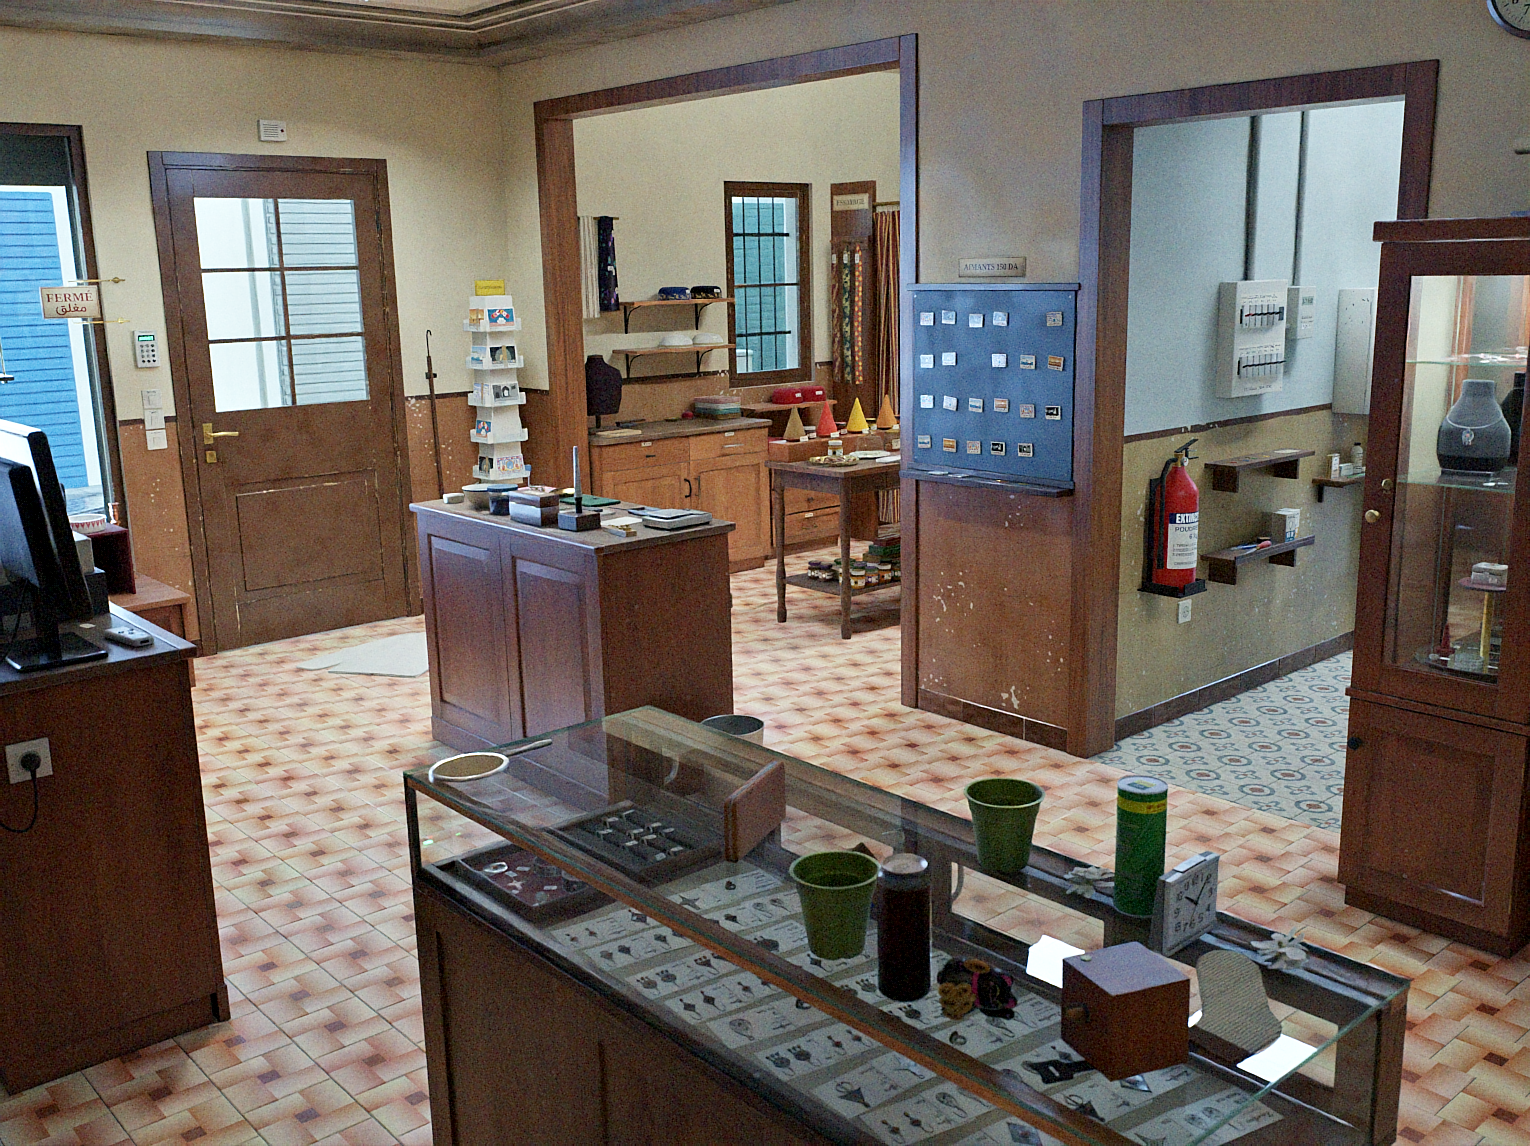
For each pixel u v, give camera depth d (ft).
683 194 26.185
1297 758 16.245
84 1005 10.278
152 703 10.283
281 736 17.750
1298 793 15.191
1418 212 12.558
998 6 15.638
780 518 22.454
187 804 10.563
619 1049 6.906
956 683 17.728
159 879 10.507
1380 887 12.168
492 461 22.845
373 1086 10.089
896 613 23.294
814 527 27.965
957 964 5.385
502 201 23.740
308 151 21.450
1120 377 15.702
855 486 21.402
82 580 9.441
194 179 20.419
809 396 28.220
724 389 27.513
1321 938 11.976
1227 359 17.013
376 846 14.299
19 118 18.827
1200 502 17.355
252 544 21.782
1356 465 19.423
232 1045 10.665
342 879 13.538
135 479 20.483
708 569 15.158
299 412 21.958
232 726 18.187
